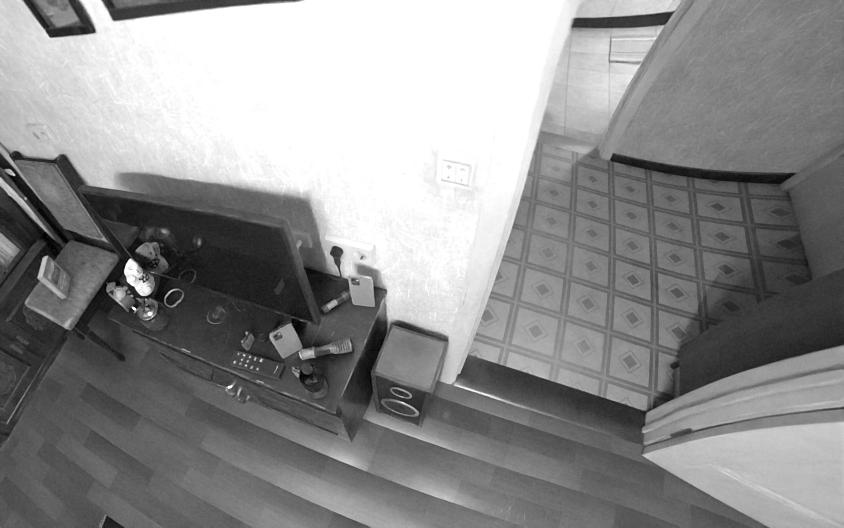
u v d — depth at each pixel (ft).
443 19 1.650
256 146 3.076
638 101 5.965
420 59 1.899
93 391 6.434
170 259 3.898
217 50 2.329
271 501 5.130
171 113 3.064
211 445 5.649
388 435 5.323
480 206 2.660
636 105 6.030
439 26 1.689
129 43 2.498
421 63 1.918
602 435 4.726
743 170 6.211
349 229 3.561
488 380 5.423
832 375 2.641
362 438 5.363
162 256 3.920
